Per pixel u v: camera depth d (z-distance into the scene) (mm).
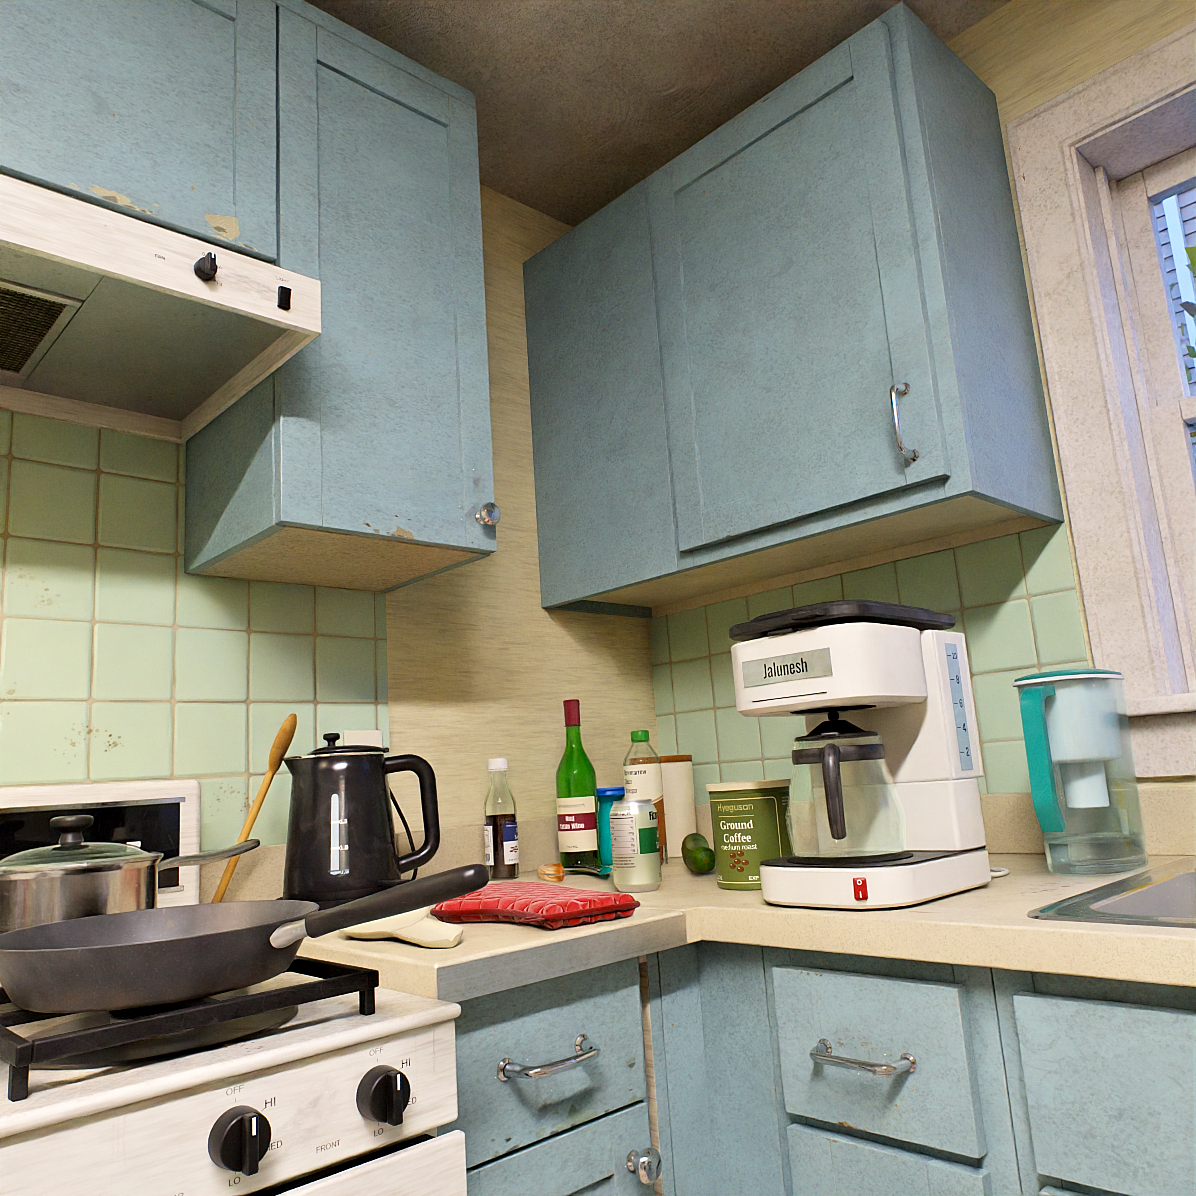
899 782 1125
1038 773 1114
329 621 1538
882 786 1139
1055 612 1439
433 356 1390
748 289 1523
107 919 893
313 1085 724
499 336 1915
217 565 1357
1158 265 1512
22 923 918
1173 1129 761
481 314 1459
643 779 1656
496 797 1705
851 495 1344
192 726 1360
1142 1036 782
